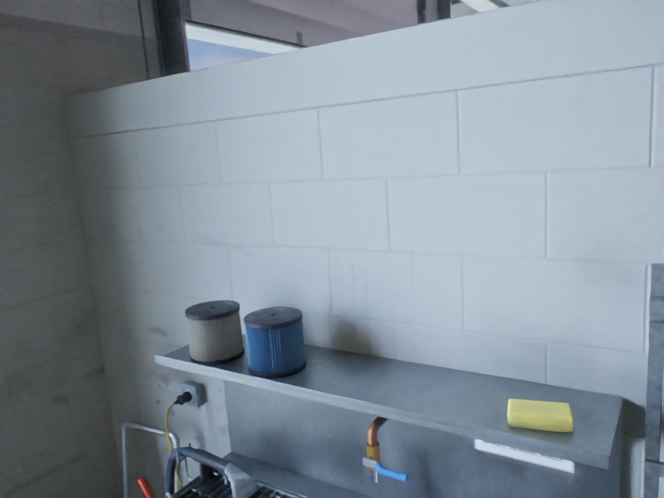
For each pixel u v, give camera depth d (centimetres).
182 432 211.4
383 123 140.4
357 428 160.7
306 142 154.5
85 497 227.7
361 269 152.3
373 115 141.5
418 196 138.9
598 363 122.4
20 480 204.4
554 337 126.7
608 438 104.1
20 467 204.3
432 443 147.5
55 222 212.5
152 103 186.2
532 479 133.7
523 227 125.9
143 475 231.9
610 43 109.7
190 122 178.1
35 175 205.2
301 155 156.3
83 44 219.8
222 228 179.1
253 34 296.0
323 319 163.0
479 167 128.9
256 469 181.6
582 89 114.0
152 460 226.0
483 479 141.1
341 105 146.3
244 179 169.8
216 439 200.9
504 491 138.4
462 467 143.8
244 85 162.9
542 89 118.2
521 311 129.8
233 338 157.6
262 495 167.6
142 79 244.4
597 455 97.7
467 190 131.6
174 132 183.0
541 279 125.8
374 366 146.6
